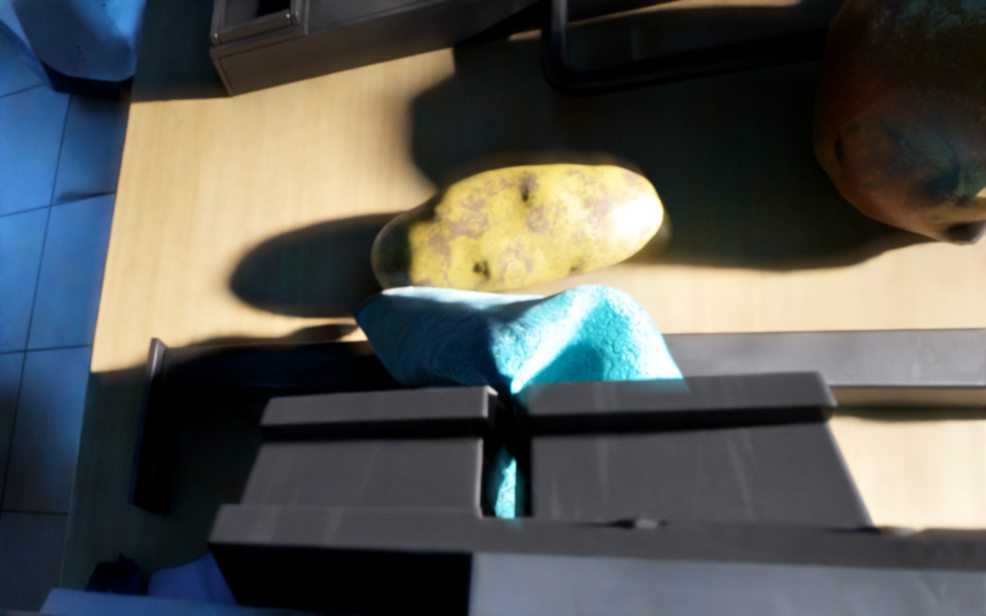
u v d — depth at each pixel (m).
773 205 0.213
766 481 0.050
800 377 0.054
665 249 0.225
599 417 0.059
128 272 0.319
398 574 0.056
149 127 0.330
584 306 0.152
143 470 0.264
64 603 0.070
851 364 0.180
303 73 0.293
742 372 0.191
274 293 0.285
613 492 0.054
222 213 0.303
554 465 0.058
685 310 0.220
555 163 0.245
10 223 1.604
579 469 0.057
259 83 0.302
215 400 0.277
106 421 0.309
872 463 0.192
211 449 0.285
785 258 0.210
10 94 1.696
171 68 0.332
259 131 0.303
